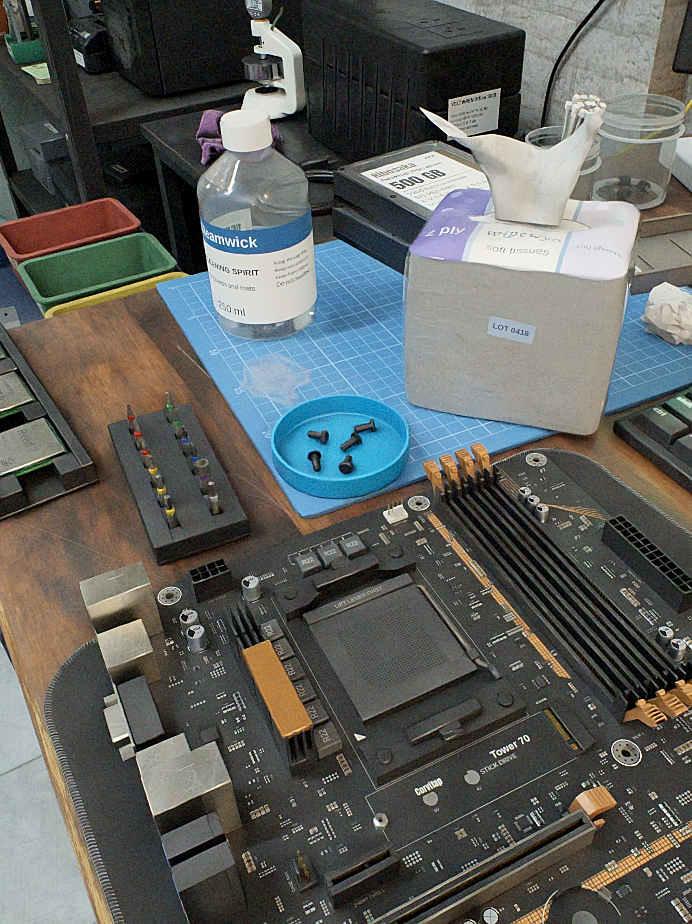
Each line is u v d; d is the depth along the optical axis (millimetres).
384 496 443
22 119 2138
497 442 469
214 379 529
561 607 369
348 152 1119
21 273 1069
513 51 941
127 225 1208
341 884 275
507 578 379
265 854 295
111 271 1151
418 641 358
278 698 311
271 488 452
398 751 316
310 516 431
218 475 442
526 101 1168
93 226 1250
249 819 305
